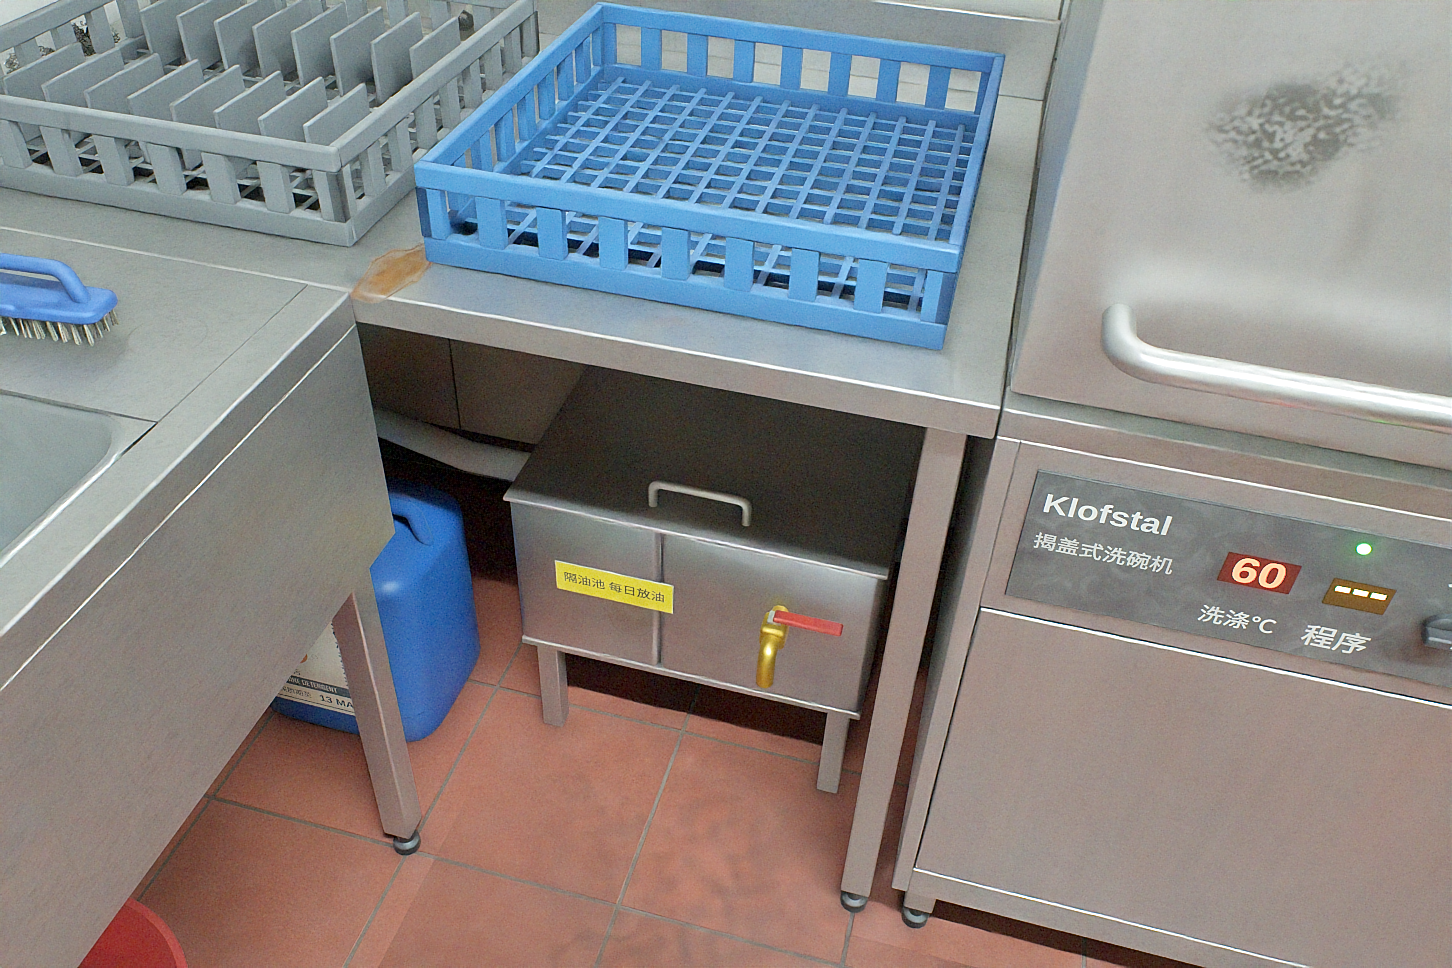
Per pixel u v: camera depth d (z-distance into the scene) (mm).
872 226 1222
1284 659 1074
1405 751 1104
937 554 1138
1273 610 1038
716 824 1651
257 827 1618
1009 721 1216
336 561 1162
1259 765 1163
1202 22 770
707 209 1027
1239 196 832
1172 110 808
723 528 1444
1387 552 972
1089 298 909
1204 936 1351
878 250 1005
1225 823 1226
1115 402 958
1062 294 912
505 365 2039
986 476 1054
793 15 1533
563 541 1500
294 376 1024
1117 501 1009
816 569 1416
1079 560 1059
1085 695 1166
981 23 1479
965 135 1394
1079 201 864
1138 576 1053
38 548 811
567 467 1524
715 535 1434
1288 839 1217
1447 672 1030
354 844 1603
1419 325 855
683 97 1455
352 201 1137
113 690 869
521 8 1428
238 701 1038
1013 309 1113
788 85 1441
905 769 1737
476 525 2112
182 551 917
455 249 1118
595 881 1575
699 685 1847
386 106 1172
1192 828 1244
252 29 1375
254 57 1460
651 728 1776
